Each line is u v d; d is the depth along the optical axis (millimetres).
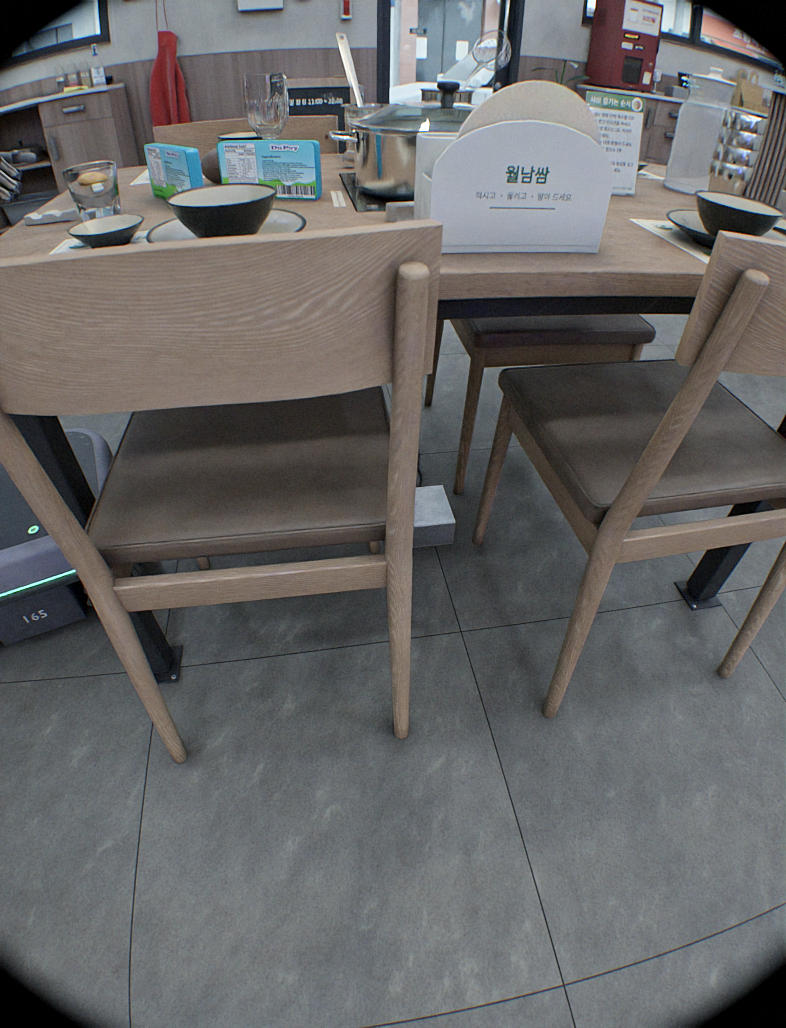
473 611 1090
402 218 619
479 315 573
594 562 700
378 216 645
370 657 1007
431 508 1213
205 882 719
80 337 363
